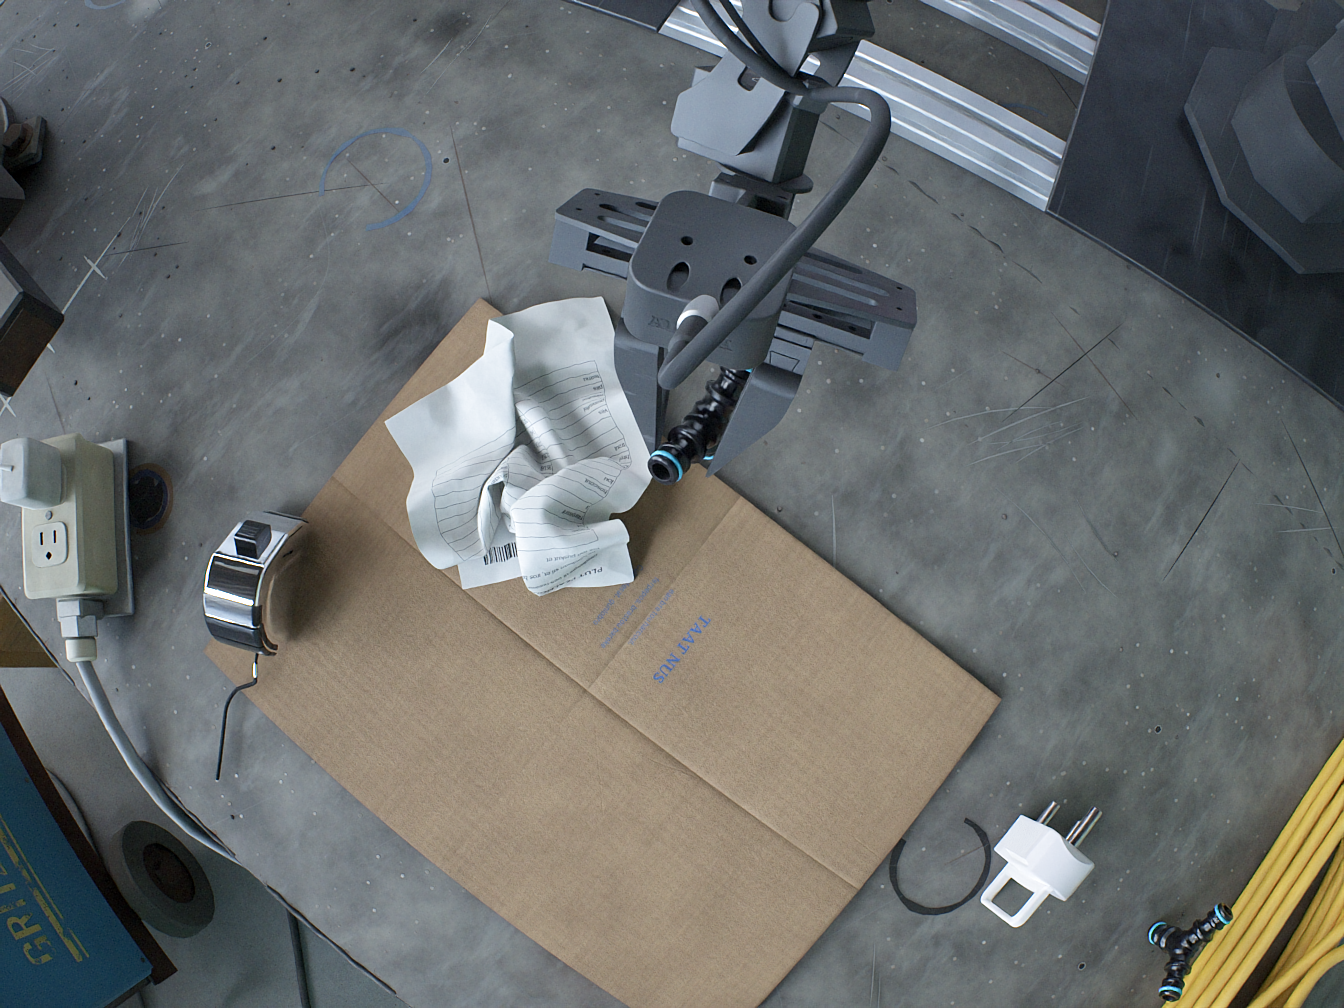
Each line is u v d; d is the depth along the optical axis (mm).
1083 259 576
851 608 528
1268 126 500
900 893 502
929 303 567
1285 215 530
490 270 567
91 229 572
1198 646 530
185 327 558
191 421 547
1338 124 463
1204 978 467
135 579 528
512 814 504
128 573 523
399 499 536
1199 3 575
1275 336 521
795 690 520
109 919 1080
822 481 546
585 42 599
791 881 499
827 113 591
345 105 589
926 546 540
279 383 552
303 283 564
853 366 559
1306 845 474
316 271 566
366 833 504
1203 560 540
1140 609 534
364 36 601
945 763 512
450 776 508
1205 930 443
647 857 501
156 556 531
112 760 1402
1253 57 557
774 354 358
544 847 501
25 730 1404
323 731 510
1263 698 523
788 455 548
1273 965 486
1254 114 511
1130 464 551
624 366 374
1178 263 528
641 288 254
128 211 575
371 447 541
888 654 524
